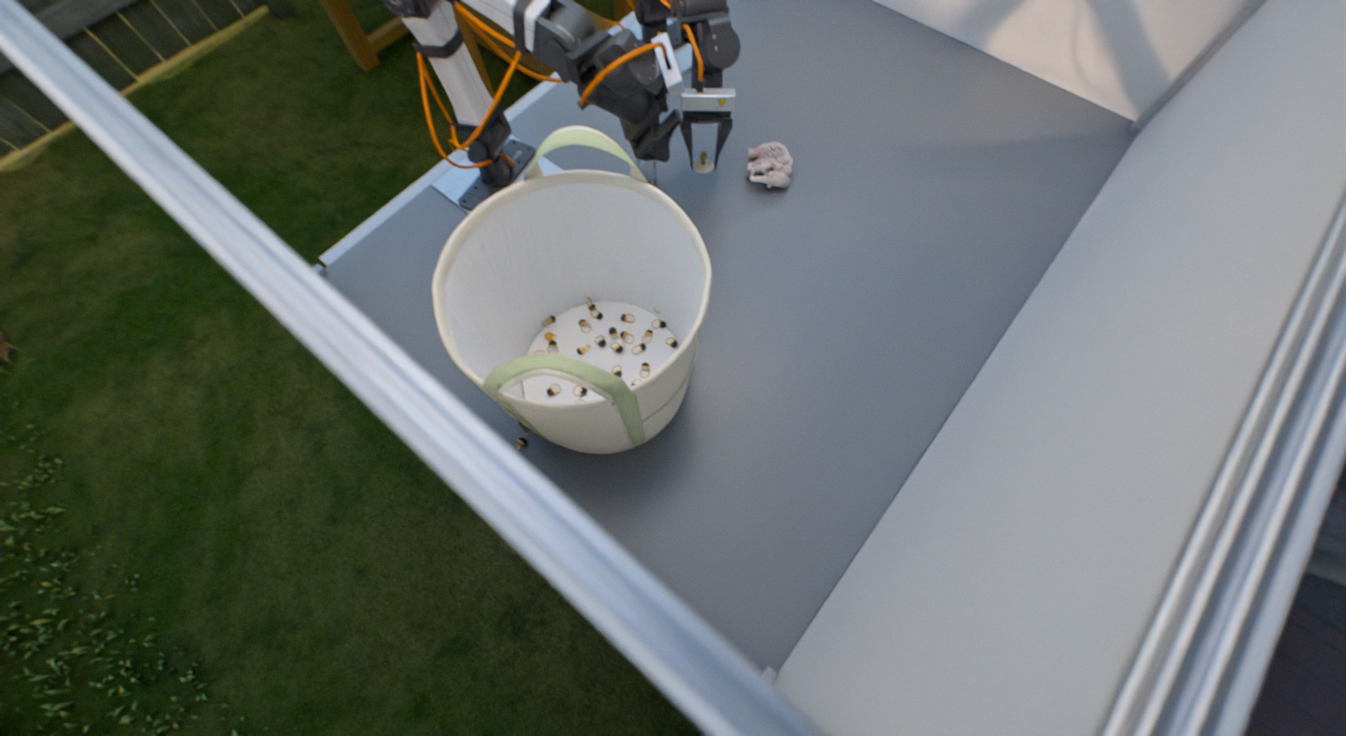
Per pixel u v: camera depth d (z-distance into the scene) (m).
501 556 1.578
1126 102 1.115
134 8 2.237
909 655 0.417
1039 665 0.275
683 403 0.907
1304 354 0.227
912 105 1.162
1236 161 0.509
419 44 0.814
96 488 1.683
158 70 2.455
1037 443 0.475
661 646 0.188
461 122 0.934
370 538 1.606
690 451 0.874
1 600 1.560
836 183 1.083
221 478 1.687
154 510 1.652
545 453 0.878
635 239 0.815
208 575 1.575
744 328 0.959
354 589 1.551
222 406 1.782
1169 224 0.557
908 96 1.172
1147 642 0.198
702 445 0.878
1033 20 1.118
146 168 0.280
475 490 0.211
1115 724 0.187
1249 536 0.199
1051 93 1.167
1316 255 0.265
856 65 1.213
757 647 0.761
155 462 1.712
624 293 0.956
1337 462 0.208
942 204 1.057
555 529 0.209
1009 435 0.556
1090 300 0.624
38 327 1.915
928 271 0.998
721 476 0.857
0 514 1.657
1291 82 0.521
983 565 0.408
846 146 1.120
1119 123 1.129
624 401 0.616
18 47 0.319
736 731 0.179
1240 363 0.296
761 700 0.181
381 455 1.705
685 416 0.897
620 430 0.733
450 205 1.082
